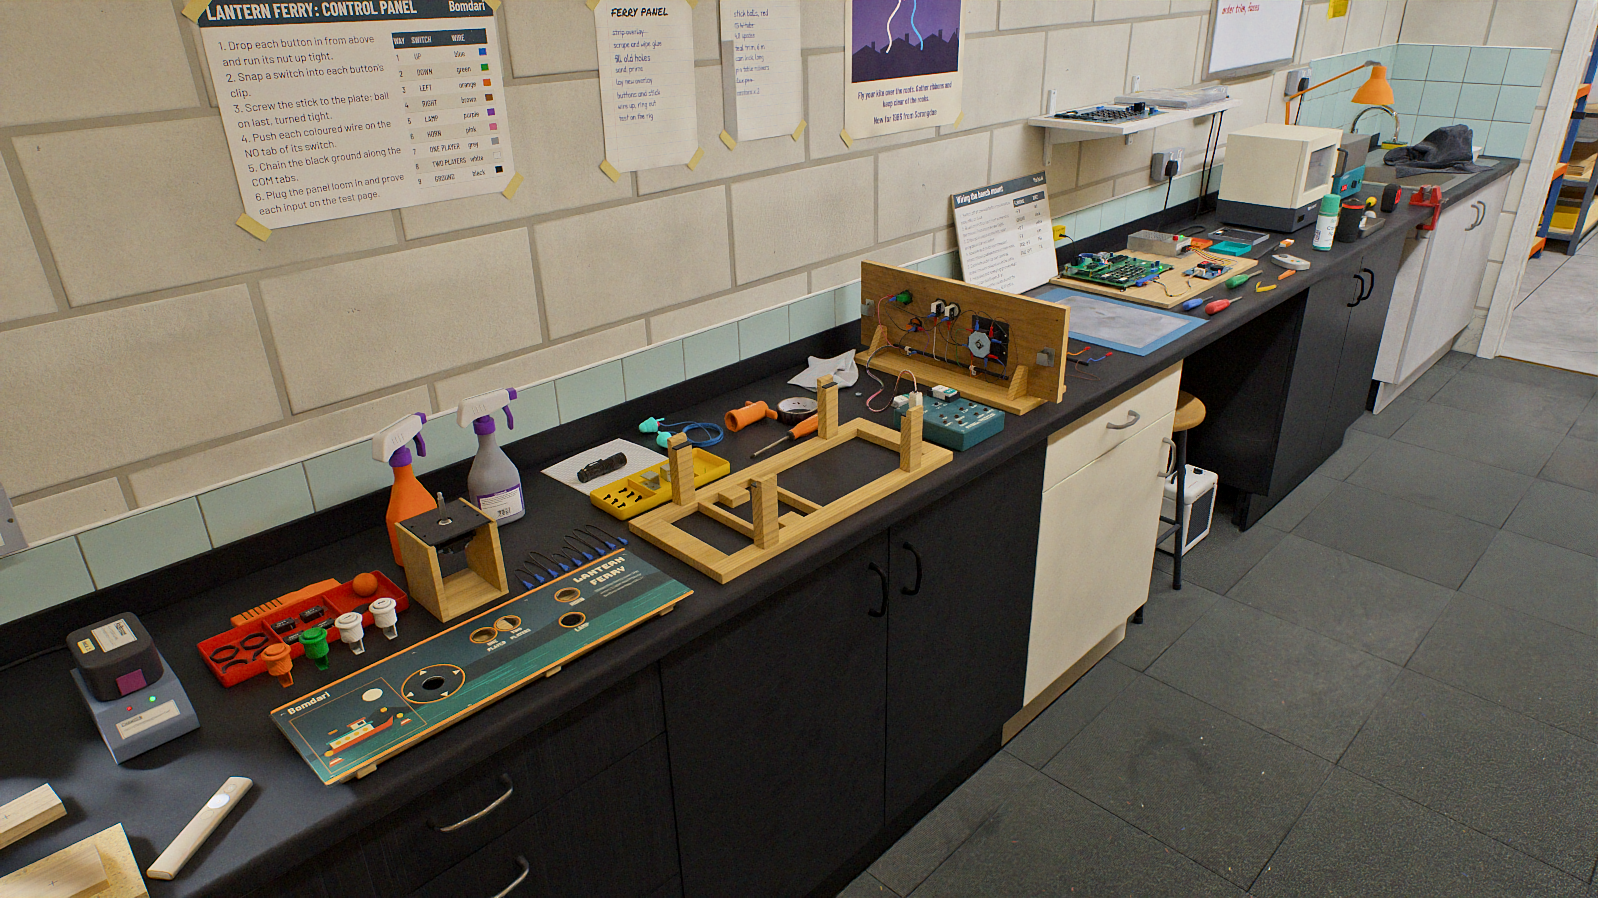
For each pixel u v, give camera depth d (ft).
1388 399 13.961
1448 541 10.760
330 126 4.736
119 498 4.561
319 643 4.234
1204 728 8.219
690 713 4.921
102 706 3.869
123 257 4.302
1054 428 6.638
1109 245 10.437
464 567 5.067
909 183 7.907
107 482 4.508
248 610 4.758
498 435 5.861
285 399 4.964
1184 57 10.515
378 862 3.852
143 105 4.198
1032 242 9.121
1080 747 8.046
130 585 4.657
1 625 4.343
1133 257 9.945
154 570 4.724
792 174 6.973
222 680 4.220
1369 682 8.702
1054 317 6.483
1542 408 13.838
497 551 4.737
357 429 5.268
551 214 5.723
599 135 5.794
